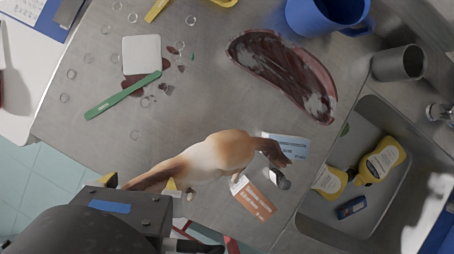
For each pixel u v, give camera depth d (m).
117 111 0.473
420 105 0.566
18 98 0.467
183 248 0.181
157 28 0.465
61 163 1.297
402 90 0.553
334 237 0.677
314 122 0.529
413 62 0.479
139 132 0.481
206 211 0.520
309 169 0.540
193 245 0.182
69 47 0.445
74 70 0.452
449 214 0.631
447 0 0.085
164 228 0.189
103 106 0.459
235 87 0.499
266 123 0.515
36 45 0.460
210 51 0.484
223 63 0.490
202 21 0.475
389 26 0.470
